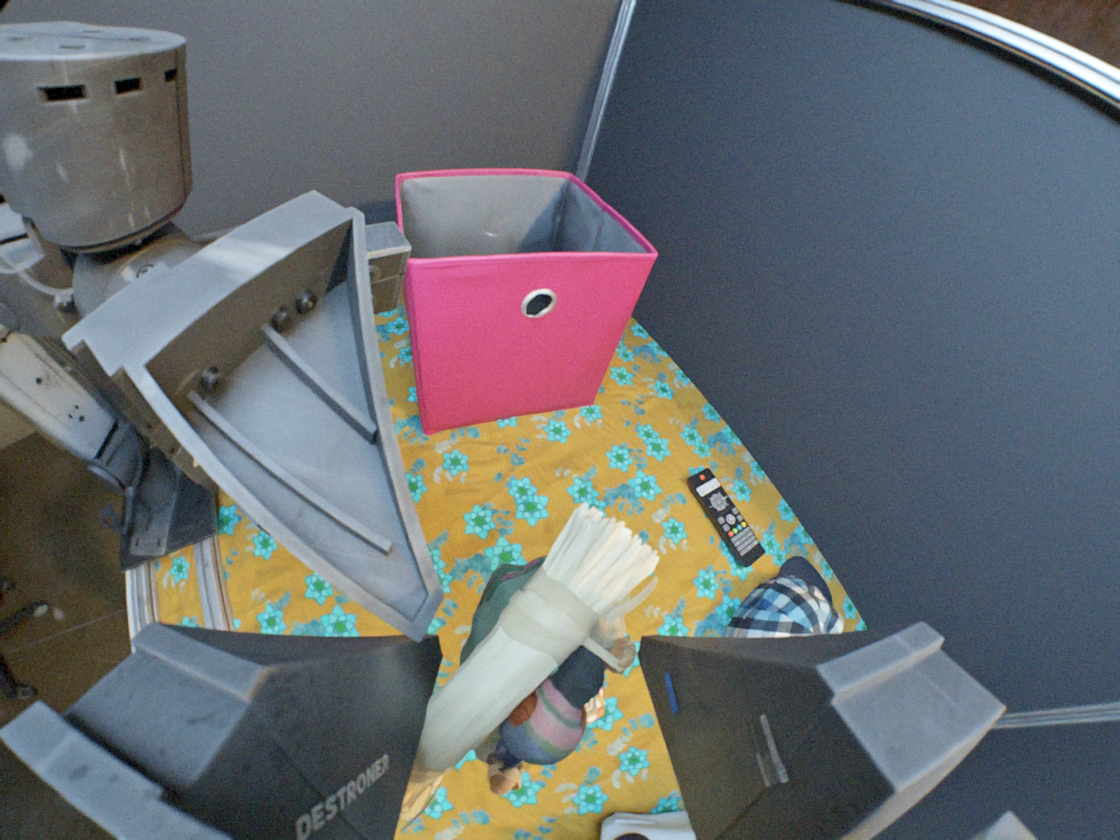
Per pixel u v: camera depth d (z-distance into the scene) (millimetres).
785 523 547
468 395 466
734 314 552
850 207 321
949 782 198
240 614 302
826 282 396
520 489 494
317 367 75
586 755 311
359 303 70
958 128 163
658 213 598
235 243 53
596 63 487
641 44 426
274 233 59
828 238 367
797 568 494
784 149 355
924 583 351
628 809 273
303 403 70
